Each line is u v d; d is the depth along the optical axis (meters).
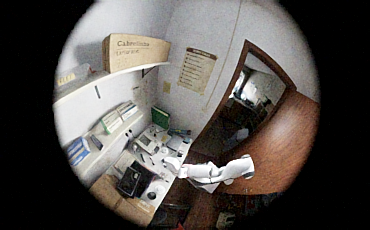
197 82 0.735
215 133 2.102
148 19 0.289
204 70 0.654
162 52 0.439
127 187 0.159
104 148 0.179
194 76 0.717
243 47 0.397
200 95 0.788
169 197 0.489
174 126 1.210
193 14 0.380
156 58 0.419
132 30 0.259
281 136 0.265
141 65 0.331
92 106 0.204
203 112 0.866
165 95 0.964
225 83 0.636
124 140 0.586
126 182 0.190
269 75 1.657
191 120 1.003
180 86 0.825
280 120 0.354
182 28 0.500
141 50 0.275
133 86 0.563
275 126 0.405
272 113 0.541
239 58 0.465
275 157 0.212
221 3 0.220
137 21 0.235
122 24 0.166
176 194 0.572
